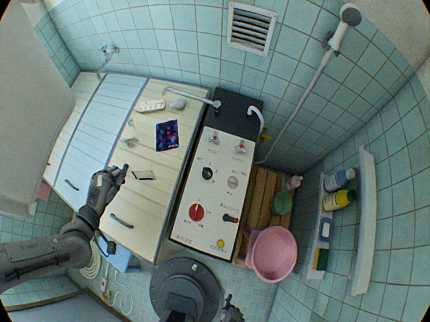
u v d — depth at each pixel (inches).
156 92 29.12
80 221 10.07
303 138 32.57
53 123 12.98
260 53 19.71
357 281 11.61
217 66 24.77
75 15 17.27
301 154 38.07
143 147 25.35
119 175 14.53
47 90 10.54
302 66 19.10
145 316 34.96
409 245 7.44
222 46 21.17
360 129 22.34
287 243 32.30
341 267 18.96
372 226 14.39
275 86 24.25
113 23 19.93
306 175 43.57
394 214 11.42
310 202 37.36
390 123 14.35
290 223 45.44
